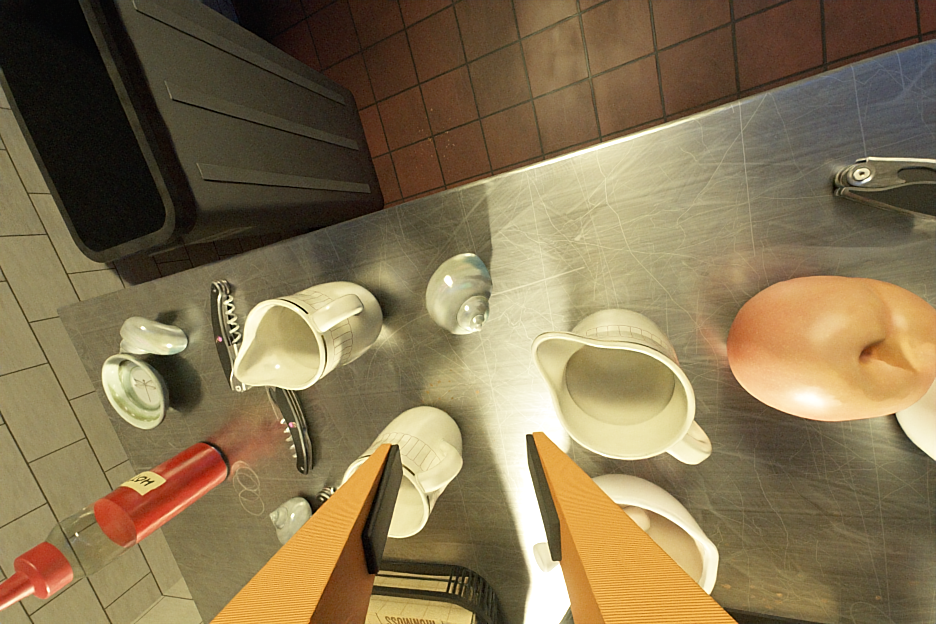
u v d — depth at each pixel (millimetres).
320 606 56
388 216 306
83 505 708
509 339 301
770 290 203
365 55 1221
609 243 259
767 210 227
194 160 694
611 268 263
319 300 265
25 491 647
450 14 1111
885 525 252
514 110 1124
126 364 452
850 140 208
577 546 61
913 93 196
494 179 272
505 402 317
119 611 731
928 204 195
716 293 247
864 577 265
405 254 310
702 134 227
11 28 689
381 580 397
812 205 220
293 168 931
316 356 310
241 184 779
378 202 1295
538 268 279
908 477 241
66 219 721
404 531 268
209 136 731
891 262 216
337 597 62
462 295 270
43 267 712
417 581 385
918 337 167
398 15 1158
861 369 172
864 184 201
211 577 540
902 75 196
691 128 228
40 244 714
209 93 750
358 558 72
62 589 668
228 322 382
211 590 549
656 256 252
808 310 180
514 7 1056
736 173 227
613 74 1023
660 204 243
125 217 796
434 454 278
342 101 1188
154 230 840
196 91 722
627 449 201
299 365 289
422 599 343
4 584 311
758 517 276
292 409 383
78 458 711
